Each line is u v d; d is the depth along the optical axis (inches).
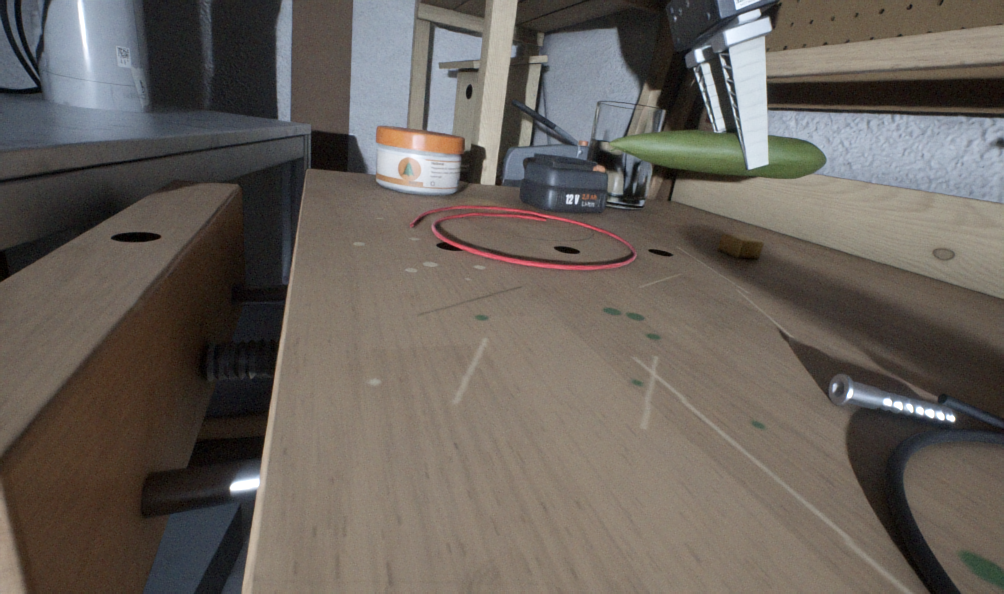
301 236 10.53
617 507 4.11
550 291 9.36
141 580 6.55
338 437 4.45
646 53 32.96
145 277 7.27
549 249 12.65
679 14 14.90
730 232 20.07
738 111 14.15
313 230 11.13
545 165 18.67
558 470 4.45
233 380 49.77
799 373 7.33
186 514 30.84
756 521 4.19
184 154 16.57
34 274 6.82
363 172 47.90
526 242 13.04
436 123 49.10
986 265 15.15
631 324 8.29
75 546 4.73
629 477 4.50
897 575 3.84
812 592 3.57
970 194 16.56
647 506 4.17
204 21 39.06
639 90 33.64
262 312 48.61
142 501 6.51
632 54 34.42
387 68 45.58
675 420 5.56
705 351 7.62
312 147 45.27
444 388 5.51
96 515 5.18
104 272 7.23
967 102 15.93
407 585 3.17
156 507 6.58
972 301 13.96
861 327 10.01
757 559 3.79
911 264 17.05
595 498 4.17
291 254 33.33
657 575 3.51
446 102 48.79
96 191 12.34
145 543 6.70
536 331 7.42
